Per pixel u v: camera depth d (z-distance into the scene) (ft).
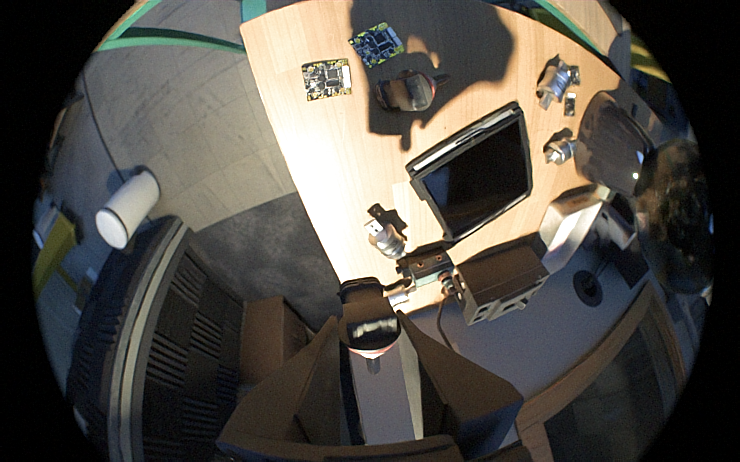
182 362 2.564
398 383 1.073
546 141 0.558
